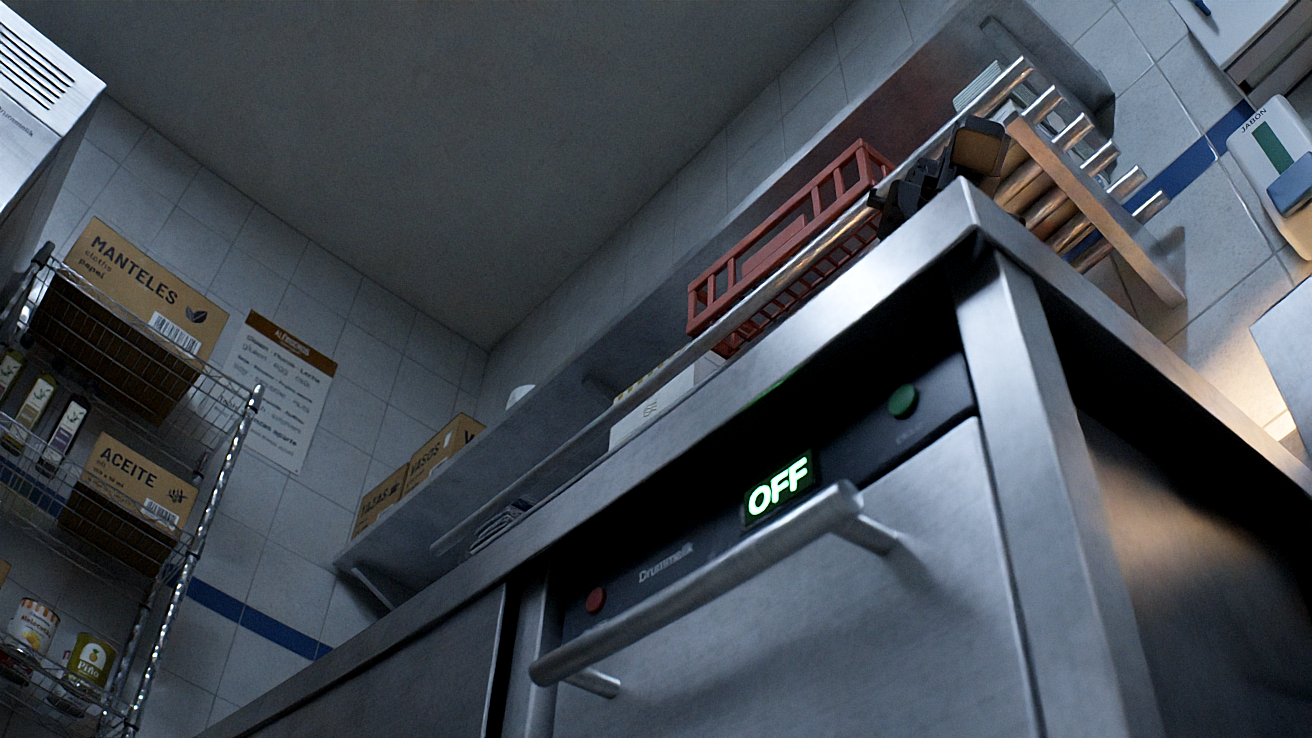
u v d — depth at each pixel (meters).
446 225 3.006
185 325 2.120
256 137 2.874
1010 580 0.469
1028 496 0.477
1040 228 1.334
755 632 0.591
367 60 2.737
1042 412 0.507
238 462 2.332
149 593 1.872
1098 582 0.415
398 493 2.312
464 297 3.146
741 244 1.473
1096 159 1.254
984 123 0.993
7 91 1.732
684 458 0.797
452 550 2.211
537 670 0.641
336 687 0.957
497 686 0.828
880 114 1.592
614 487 0.765
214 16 2.680
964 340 0.594
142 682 1.431
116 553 1.805
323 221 3.018
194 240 2.716
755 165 2.508
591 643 0.615
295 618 2.124
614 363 1.871
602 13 2.652
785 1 2.623
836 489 0.531
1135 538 0.593
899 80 1.562
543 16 2.660
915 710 0.454
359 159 2.899
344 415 2.682
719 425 0.707
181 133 2.878
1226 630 0.589
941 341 0.634
